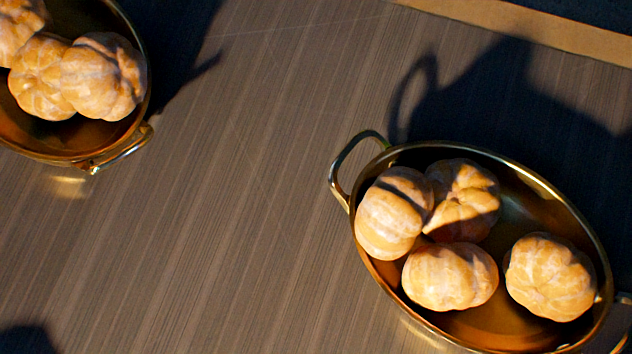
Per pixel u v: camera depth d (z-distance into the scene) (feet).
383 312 1.983
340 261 2.031
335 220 2.074
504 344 1.948
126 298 1.980
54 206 2.068
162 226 2.055
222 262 2.022
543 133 2.187
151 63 2.241
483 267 1.834
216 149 2.143
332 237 2.055
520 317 1.984
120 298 1.979
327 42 2.282
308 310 1.980
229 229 2.056
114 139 2.139
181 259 2.022
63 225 2.049
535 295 1.896
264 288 1.999
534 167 2.147
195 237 2.046
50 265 2.007
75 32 2.270
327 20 2.311
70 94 1.952
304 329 1.961
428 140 2.044
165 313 1.968
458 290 1.811
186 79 2.224
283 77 2.234
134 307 1.971
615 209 2.106
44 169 2.108
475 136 2.178
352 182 2.116
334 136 2.167
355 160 2.141
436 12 2.335
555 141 2.179
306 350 1.941
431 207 1.891
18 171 2.104
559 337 1.952
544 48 2.294
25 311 1.961
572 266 1.835
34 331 1.942
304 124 2.179
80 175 2.104
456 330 1.958
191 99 2.200
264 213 2.076
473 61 2.271
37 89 2.060
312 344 1.947
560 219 2.022
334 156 2.144
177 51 2.258
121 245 2.032
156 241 2.039
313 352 1.940
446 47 2.286
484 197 1.943
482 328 1.970
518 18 2.334
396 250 1.852
